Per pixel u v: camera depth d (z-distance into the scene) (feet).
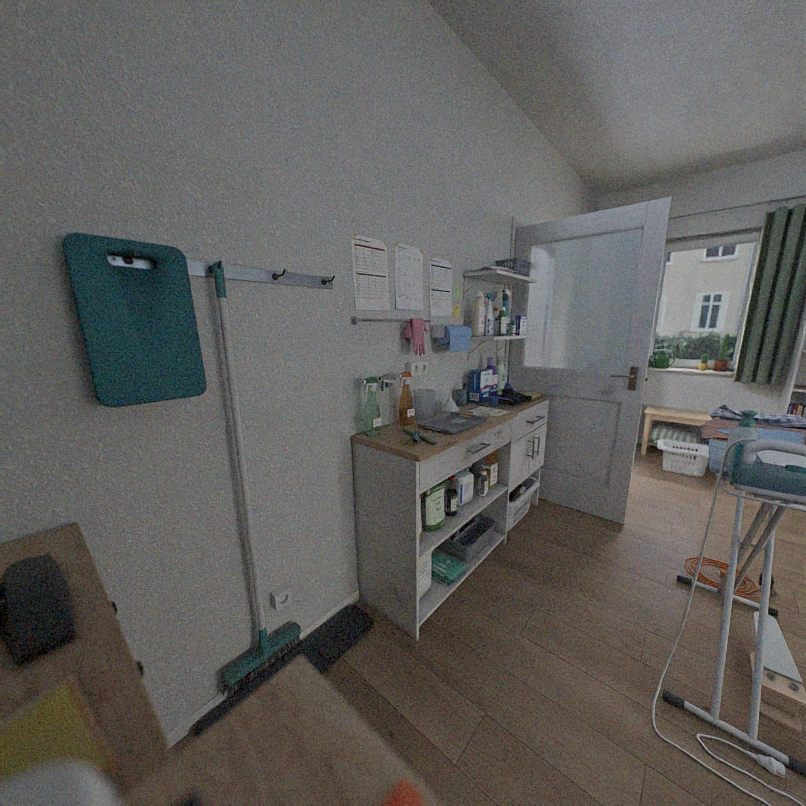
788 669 4.028
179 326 3.021
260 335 3.809
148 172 2.892
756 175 10.003
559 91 6.959
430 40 5.166
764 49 5.946
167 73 2.898
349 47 4.157
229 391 3.473
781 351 9.921
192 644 3.705
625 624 5.108
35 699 1.390
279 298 3.918
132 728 1.343
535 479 8.226
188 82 3.014
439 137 5.618
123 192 2.790
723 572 6.015
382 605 5.245
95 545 2.962
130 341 2.771
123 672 1.564
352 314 4.750
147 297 2.835
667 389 12.229
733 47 5.897
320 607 5.041
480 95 6.318
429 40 5.150
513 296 8.374
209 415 3.519
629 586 5.855
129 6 2.669
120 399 2.749
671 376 12.091
